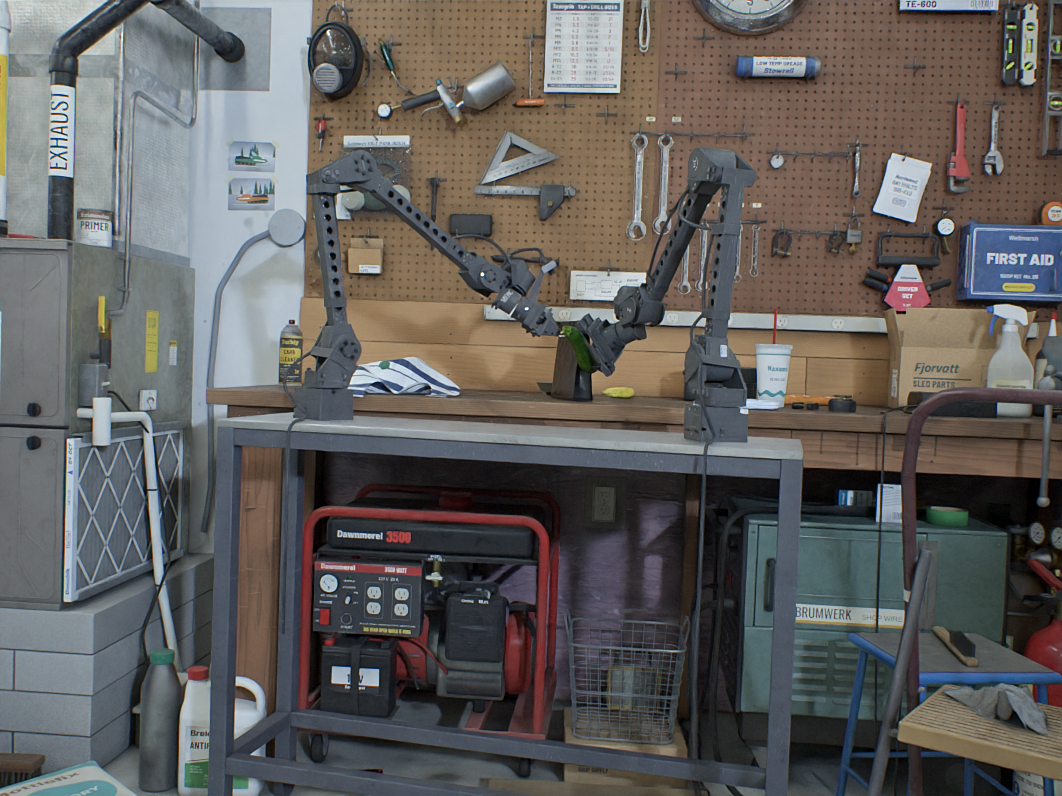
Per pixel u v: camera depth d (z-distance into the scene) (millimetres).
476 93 3002
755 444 1942
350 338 2196
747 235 3049
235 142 3207
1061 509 3002
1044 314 2979
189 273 3147
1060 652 2330
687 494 3026
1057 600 2390
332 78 2987
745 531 2502
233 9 3189
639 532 3116
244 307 3223
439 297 3140
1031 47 2932
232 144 3208
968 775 2323
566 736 2575
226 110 3207
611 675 2909
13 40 2743
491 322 3129
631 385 3096
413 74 3124
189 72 3135
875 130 3005
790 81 3023
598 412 2393
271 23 3185
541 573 2499
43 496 2481
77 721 2479
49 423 2473
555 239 3102
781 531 1828
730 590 2715
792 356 3052
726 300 2005
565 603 3148
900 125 2998
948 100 2984
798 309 3043
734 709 2536
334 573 2582
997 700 1628
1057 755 1490
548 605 3147
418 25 3118
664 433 2160
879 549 2334
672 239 2179
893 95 2997
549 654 2996
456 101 3115
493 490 2998
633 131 3067
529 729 2627
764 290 3050
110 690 2570
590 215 3090
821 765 2736
